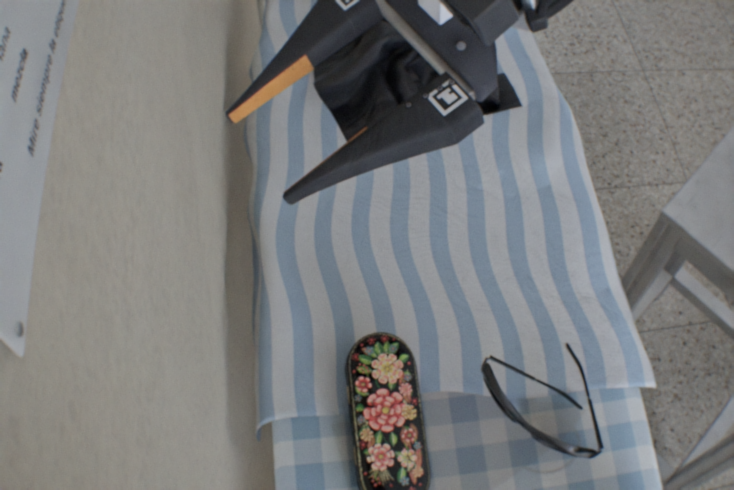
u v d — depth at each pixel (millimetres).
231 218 929
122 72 446
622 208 1850
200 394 611
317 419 700
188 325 595
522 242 790
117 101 432
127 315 418
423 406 705
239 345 889
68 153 337
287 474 674
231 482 709
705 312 1579
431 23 458
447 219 805
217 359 718
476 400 707
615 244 1798
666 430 1562
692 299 1591
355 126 865
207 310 692
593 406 701
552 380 714
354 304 758
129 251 436
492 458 678
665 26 2185
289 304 753
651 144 1951
